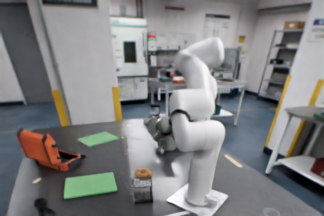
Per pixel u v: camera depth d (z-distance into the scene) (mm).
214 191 921
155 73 6544
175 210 827
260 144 3713
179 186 966
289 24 5474
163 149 1267
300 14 5497
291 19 5746
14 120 4589
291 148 2957
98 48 1466
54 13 1281
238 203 871
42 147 948
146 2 5420
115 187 931
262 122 4815
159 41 6007
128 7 5363
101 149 1286
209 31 6378
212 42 687
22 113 5051
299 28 5412
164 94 7038
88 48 1445
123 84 5519
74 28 1357
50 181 982
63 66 1454
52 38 1347
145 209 829
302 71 2579
